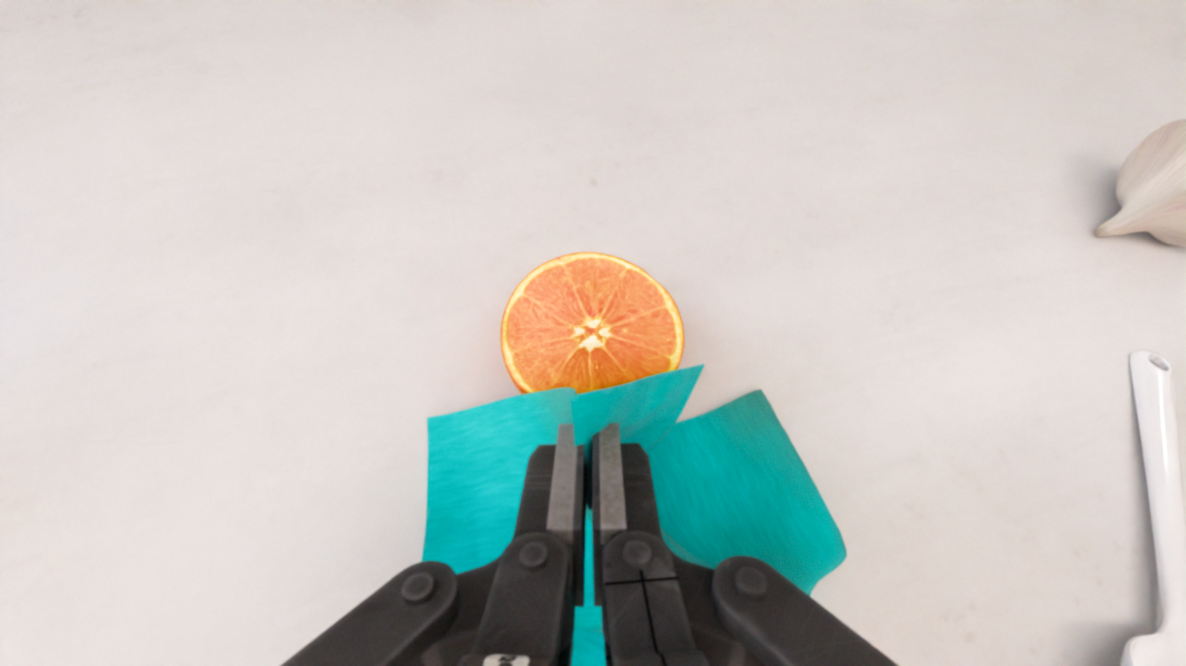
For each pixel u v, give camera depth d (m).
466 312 0.219
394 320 0.216
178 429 0.188
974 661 0.166
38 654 0.153
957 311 0.234
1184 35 0.362
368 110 0.278
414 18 0.321
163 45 0.295
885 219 0.259
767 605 0.074
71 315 0.208
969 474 0.197
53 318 0.207
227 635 0.158
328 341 0.209
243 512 0.176
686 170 0.269
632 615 0.073
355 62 0.297
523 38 0.317
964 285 0.241
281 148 0.260
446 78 0.294
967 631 0.170
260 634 0.159
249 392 0.197
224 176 0.249
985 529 0.187
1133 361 0.223
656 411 0.153
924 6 0.361
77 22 0.301
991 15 0.360
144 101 0.271
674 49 0.320
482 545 0.169
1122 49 0.348
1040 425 0.208
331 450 0.188
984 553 0.183
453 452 0.187
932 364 0.219
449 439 0.189
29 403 0.190
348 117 0.274
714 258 0.241
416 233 0.239
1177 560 0.176
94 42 0.293
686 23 0.335
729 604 0.074
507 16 0.328
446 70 0.298
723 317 0.225
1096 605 0.176
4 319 0.206
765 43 0.329
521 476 0.177
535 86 0.295
